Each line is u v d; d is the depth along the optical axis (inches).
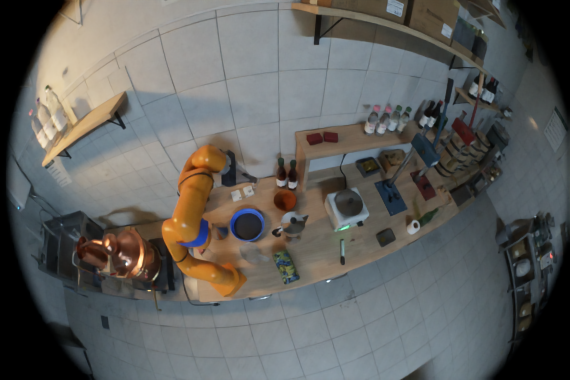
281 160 36.44
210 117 28.96
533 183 36.86
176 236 18.44
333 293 59.04
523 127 40.66
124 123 22.57
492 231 66.18
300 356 44.48
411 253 66.20
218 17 16.52
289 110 32.46
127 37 12.56
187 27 15.99
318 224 38.82
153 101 22.60
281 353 45.18
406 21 14.01
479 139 46.57
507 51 18.31
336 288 60.12
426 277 58.95
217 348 44.12
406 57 26.51
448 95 21.42
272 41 21.53
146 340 38.44
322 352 45.25
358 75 29.09
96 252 26.79
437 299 51.84
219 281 23.23
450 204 40.87
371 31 21.95
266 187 43.75
